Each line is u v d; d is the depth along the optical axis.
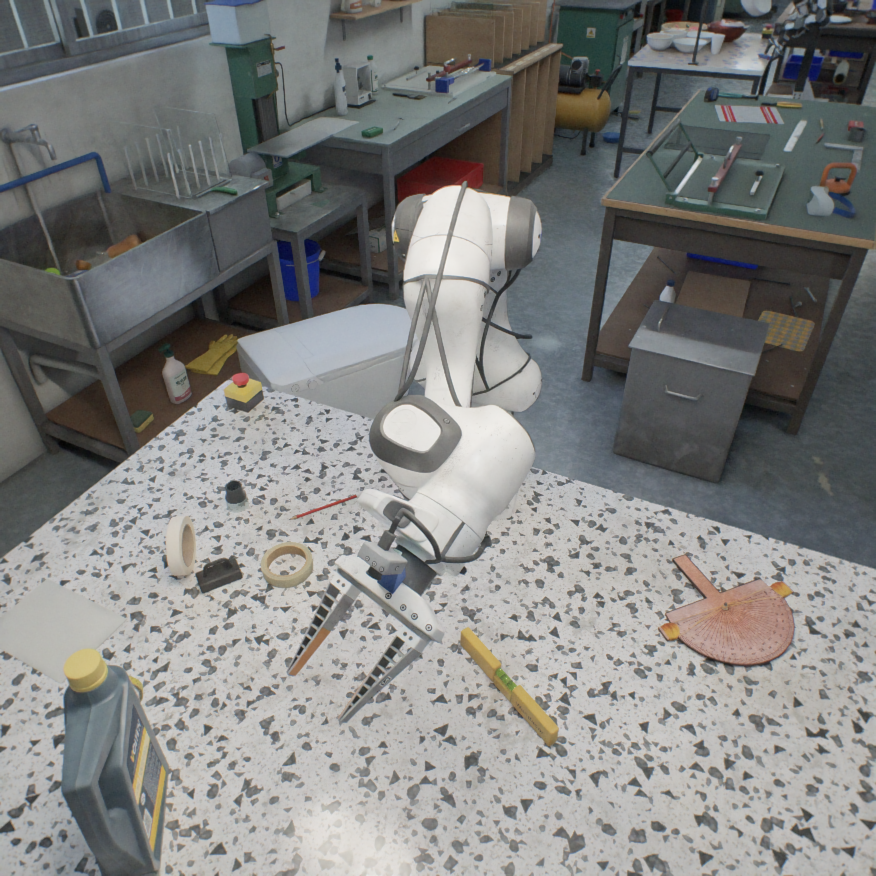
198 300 3.294
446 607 1.320
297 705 1.169
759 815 1.025
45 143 2.283
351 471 1.621
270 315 3.394
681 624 1.271
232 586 1.365
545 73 4.910
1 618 1.312
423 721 1.144
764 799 1.042
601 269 2.844
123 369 3.006
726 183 2.703
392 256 3.642
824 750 1.098
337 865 0.981
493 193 4.618
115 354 3.015
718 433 2.518
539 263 4.119
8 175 2.401
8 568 1.408
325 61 3.707
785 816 1.023
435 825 1.020
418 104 3.833
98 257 2.762
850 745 1.104
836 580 1.357
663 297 3.110
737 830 1.009
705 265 3.753
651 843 0.998
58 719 1.155
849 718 1.139
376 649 1.251
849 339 3.422
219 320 3.534
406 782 1.069
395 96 3.973
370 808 1.040
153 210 2.627
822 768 1.077
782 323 3.269
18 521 2.535
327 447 1.689
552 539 1.449
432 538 0.693
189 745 1.118
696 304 3.400
